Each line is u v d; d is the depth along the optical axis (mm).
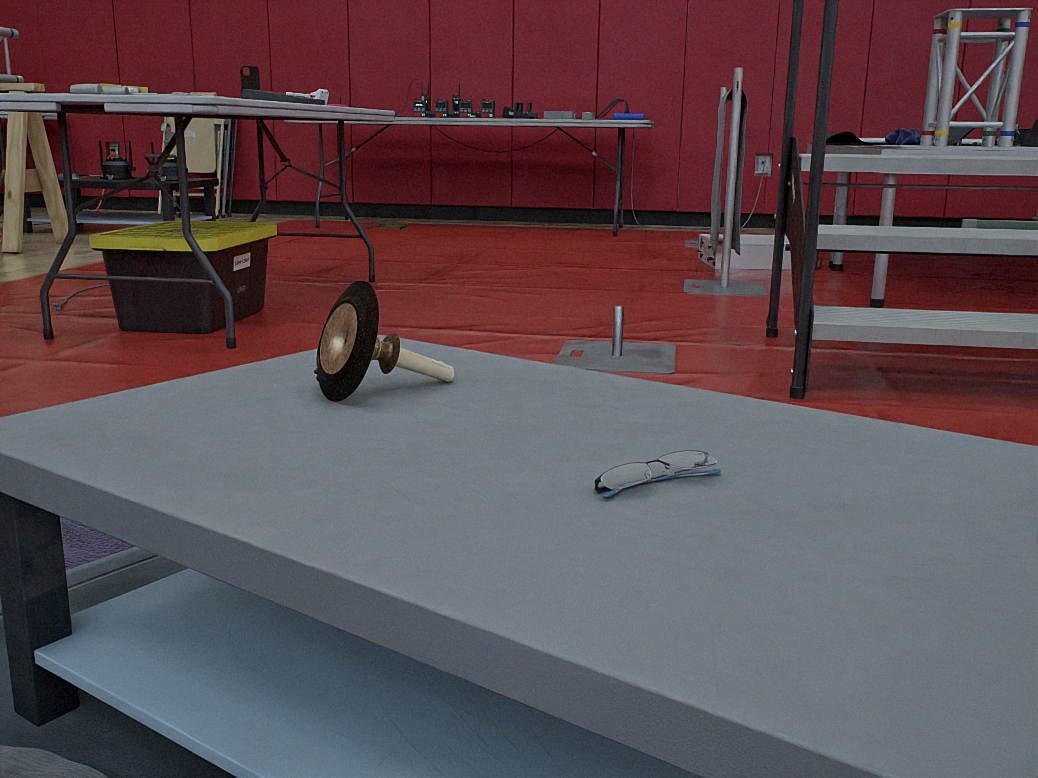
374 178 7602
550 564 728
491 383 1249
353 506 835
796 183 3016
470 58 7271
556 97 7241
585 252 5658
